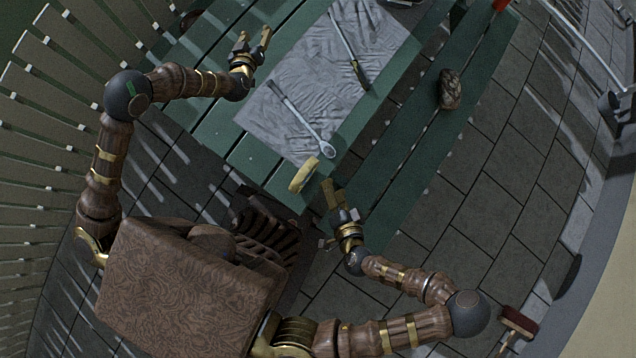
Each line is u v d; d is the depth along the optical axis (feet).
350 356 1.834
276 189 3.455
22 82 2.823
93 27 3.516
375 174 4.431
